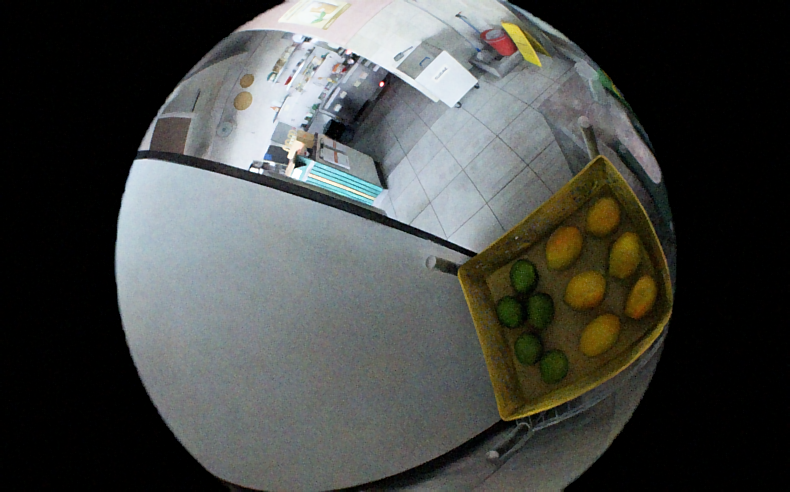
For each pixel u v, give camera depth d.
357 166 2.412
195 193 0.315
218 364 0.220
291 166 1.769
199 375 0.189
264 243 0.378
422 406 0.380
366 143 3.331
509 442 0.242
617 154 0.255
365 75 3.080
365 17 1.165
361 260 0.513
